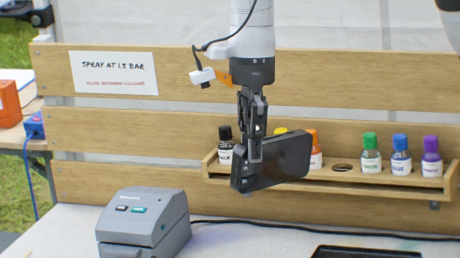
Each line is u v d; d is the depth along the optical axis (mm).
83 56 2369
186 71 2290
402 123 2156
